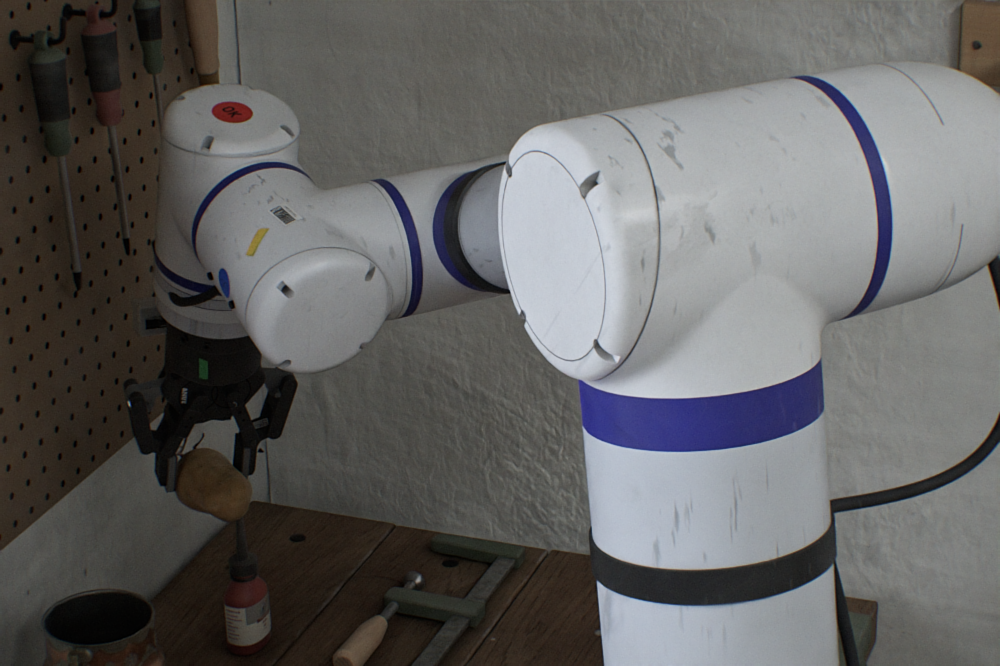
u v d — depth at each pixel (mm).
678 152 1024
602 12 2033
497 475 2261
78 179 1890
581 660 2015
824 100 1069
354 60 2142
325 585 2149
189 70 2049
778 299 1043
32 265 1839
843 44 1964
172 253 1677
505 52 2082
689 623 1075
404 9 2102
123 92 1943
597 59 2052
